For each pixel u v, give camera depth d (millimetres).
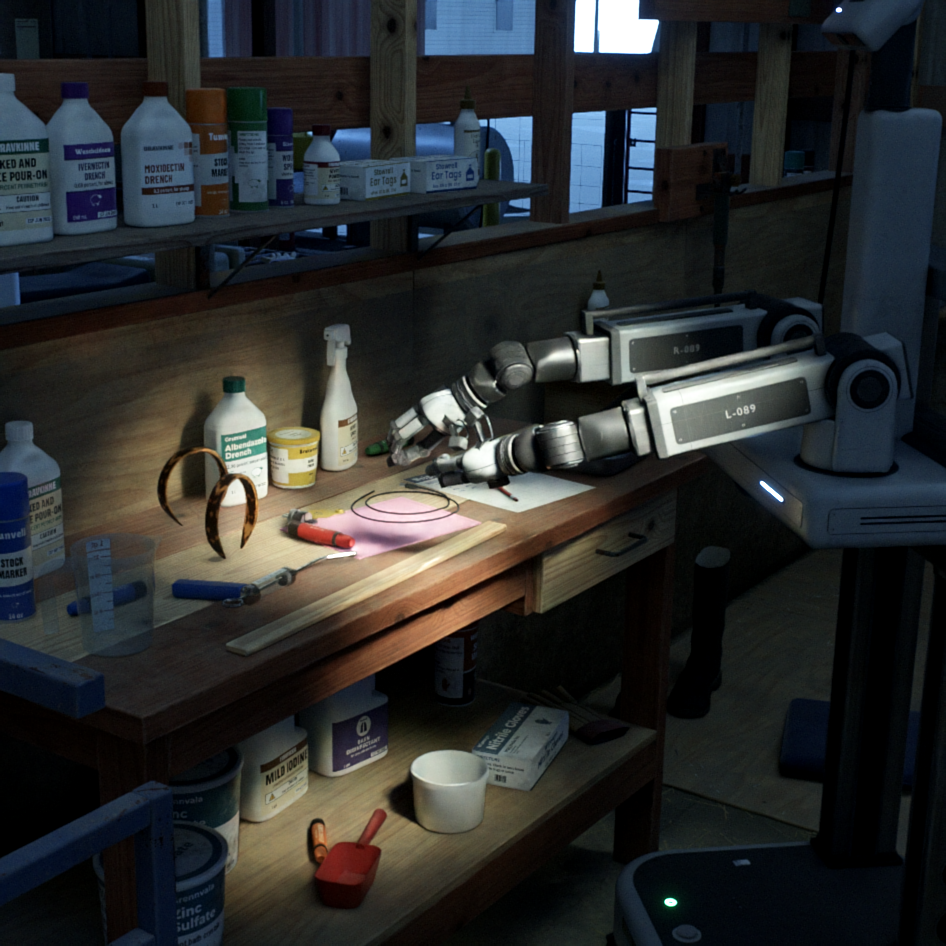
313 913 2532
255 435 2712
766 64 4586
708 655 4129
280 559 2450
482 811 2821
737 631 4605
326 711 2944
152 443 2683
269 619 2204
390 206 2734
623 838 3319
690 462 3036
